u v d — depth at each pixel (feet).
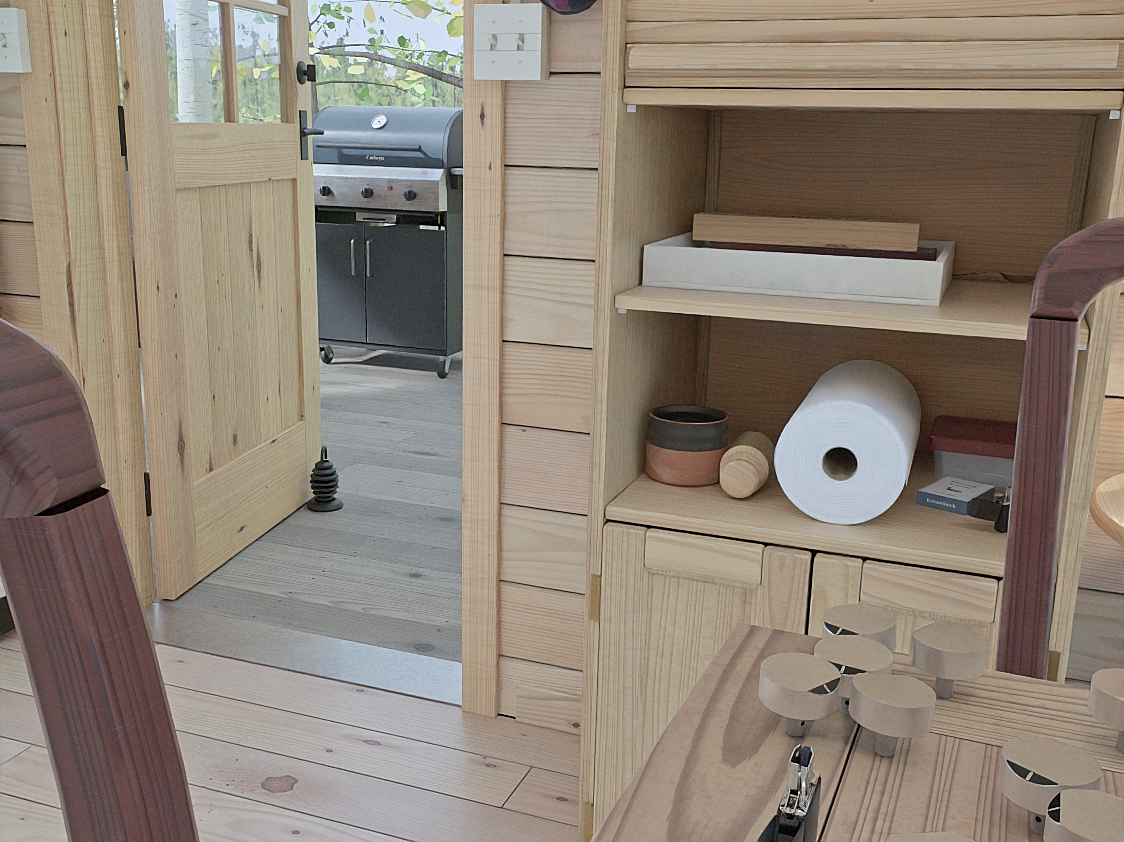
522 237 6.420
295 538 10.067
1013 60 3.918
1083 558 5.738
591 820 5.168
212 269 8.953
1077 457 4.126
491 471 6.759
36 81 7.298
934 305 4.528
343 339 16.763
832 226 5.149
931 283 4.514
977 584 4.316
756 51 4.220
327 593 8.919
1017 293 4.938
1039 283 2.891
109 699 1.361
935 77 4.087
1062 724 2.142
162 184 8.108
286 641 8.091
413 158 15.772
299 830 5.985
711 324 6.050
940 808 1.868
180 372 8.521
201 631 8.222
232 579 9.151
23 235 7.679
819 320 4.380
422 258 16.016
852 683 2.011
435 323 16.169
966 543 4.506
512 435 6.716
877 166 5.585
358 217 16.246
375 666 7.749
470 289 6.546
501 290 6.507
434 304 16.109
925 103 4.094
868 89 4.310
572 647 6.887
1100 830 1.613
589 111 6.125
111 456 8.113
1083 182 5.240
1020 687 2.279
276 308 10.093
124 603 1.402
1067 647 4.285
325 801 6.240
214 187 8.896
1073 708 2.203
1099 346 4.020
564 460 6.632
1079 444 4.114
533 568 6.863
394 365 17.234
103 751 1.363
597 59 6.049
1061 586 4.244
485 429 6.711
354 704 7.271
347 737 6.884
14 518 1.336
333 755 6.688
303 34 10.150
